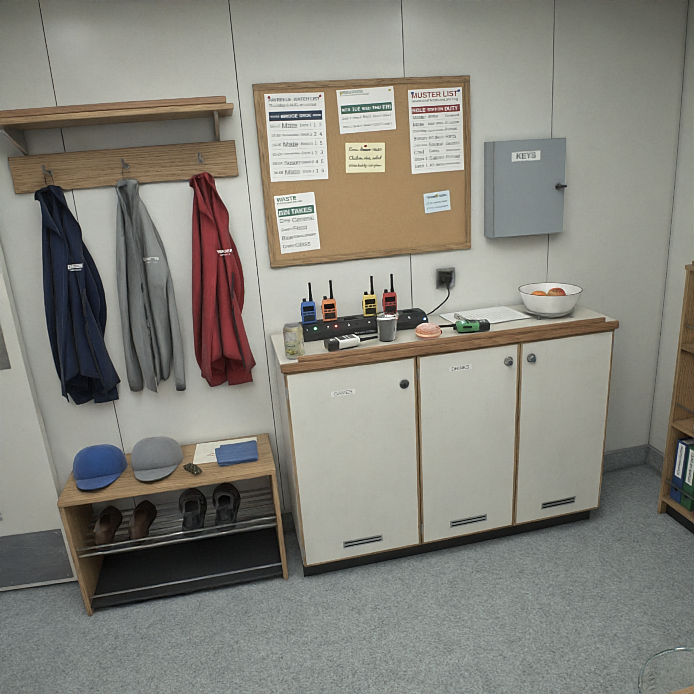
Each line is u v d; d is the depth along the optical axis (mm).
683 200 2374
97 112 1668
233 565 2242
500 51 2102
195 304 2024
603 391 2186
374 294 2159
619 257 2454
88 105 1659
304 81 1980
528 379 2099
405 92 2065
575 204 2340
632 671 1694
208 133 1978
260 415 2318
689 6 2191
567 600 1997
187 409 2247
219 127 1980
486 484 2195
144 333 2009
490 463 2171
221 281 2022
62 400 2135
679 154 2360
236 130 1994
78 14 1793
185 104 1713
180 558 2302
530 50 2123
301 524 2074
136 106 1686
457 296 2348
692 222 2342
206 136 1979
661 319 2592
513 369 2074
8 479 2080
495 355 2042
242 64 1937
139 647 1919
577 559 2197
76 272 1918
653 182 2386
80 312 1947
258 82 1964
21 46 1784
